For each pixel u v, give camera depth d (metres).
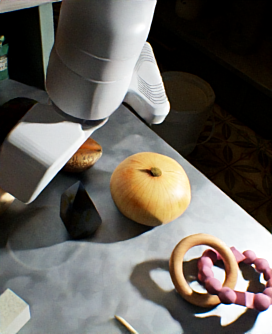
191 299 0.396
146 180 0.433
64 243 0.436
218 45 1.815
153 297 0.405
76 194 0.403
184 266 0.432
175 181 0.441
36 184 0.373
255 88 1.682
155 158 0.456
